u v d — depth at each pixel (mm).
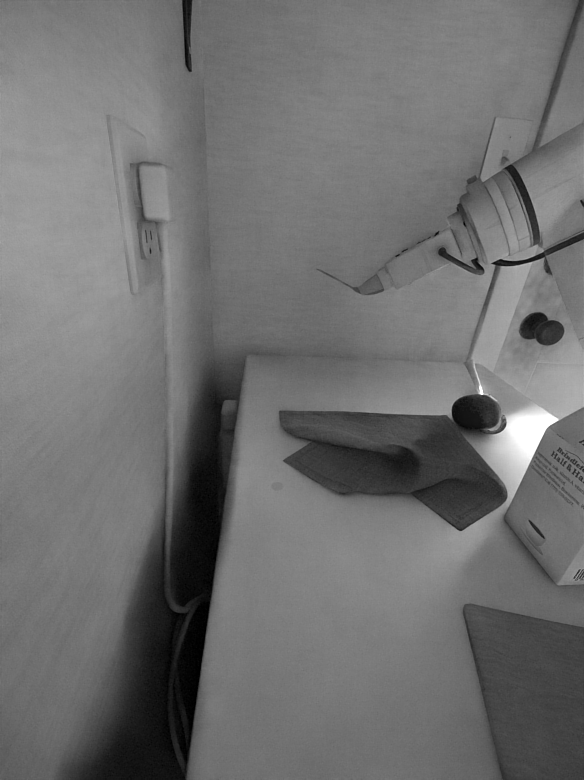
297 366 665
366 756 190
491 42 552
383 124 592
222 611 254
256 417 492
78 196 193
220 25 523
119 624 271
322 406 533
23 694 159
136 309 287
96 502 226
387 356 788
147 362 319
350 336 760
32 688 166
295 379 613
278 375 623
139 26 275
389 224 663
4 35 136
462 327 768
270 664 225
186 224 460
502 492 378
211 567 834
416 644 242
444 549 314
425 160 620
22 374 152
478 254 440
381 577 285
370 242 676
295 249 672
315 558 297
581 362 834
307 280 700
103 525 237
